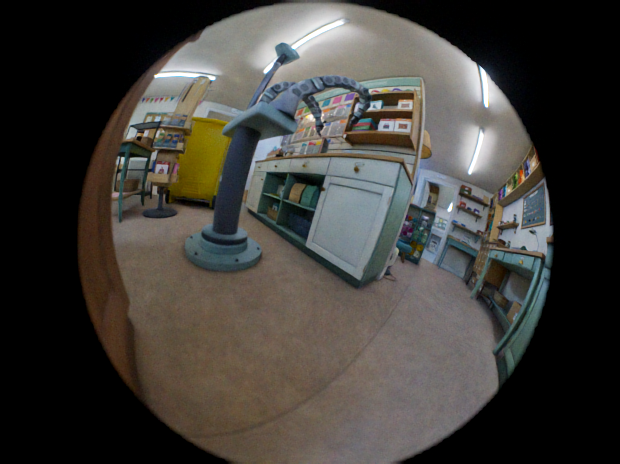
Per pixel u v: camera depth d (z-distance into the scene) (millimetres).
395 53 424
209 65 628
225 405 141
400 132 798
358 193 882
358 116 925
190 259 623
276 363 331
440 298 1052
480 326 566
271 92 731
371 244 815
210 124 1271
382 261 1030
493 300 773
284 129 609
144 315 213
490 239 1511
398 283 1196
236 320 435
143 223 676
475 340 422
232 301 515
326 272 1051
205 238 702
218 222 749
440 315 757
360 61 753
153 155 1459
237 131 615
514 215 699
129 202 838
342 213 967
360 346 469
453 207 2506
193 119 1027
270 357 346
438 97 739
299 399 231
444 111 900
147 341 150
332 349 437
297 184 1460
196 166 1434
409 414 145
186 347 239
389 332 568
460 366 274
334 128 1374
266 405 188
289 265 991
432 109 1021
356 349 452
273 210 1720
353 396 255
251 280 697
